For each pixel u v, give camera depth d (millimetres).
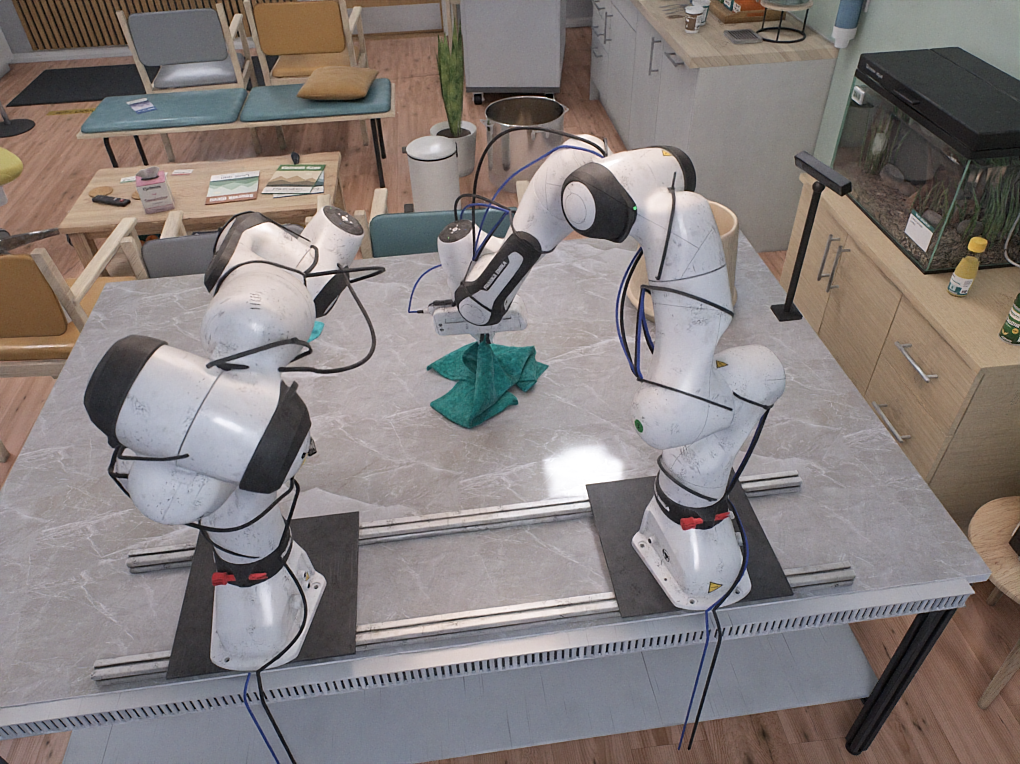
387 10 6195
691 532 1228
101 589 1341
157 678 1210
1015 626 2054
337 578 1301
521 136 3847
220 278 887
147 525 1449
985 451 1927
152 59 4118
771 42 3031
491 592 1313
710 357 1051
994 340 1782
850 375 2305
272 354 781
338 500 1482
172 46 4099
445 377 1755
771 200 3373
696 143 3155
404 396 1711
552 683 1727
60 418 1689
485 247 1404
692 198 1016
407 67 5703
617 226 1040
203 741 1650
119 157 4596
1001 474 1998
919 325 1939
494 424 1633
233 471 742
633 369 1092
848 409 1636
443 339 1869
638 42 3774
